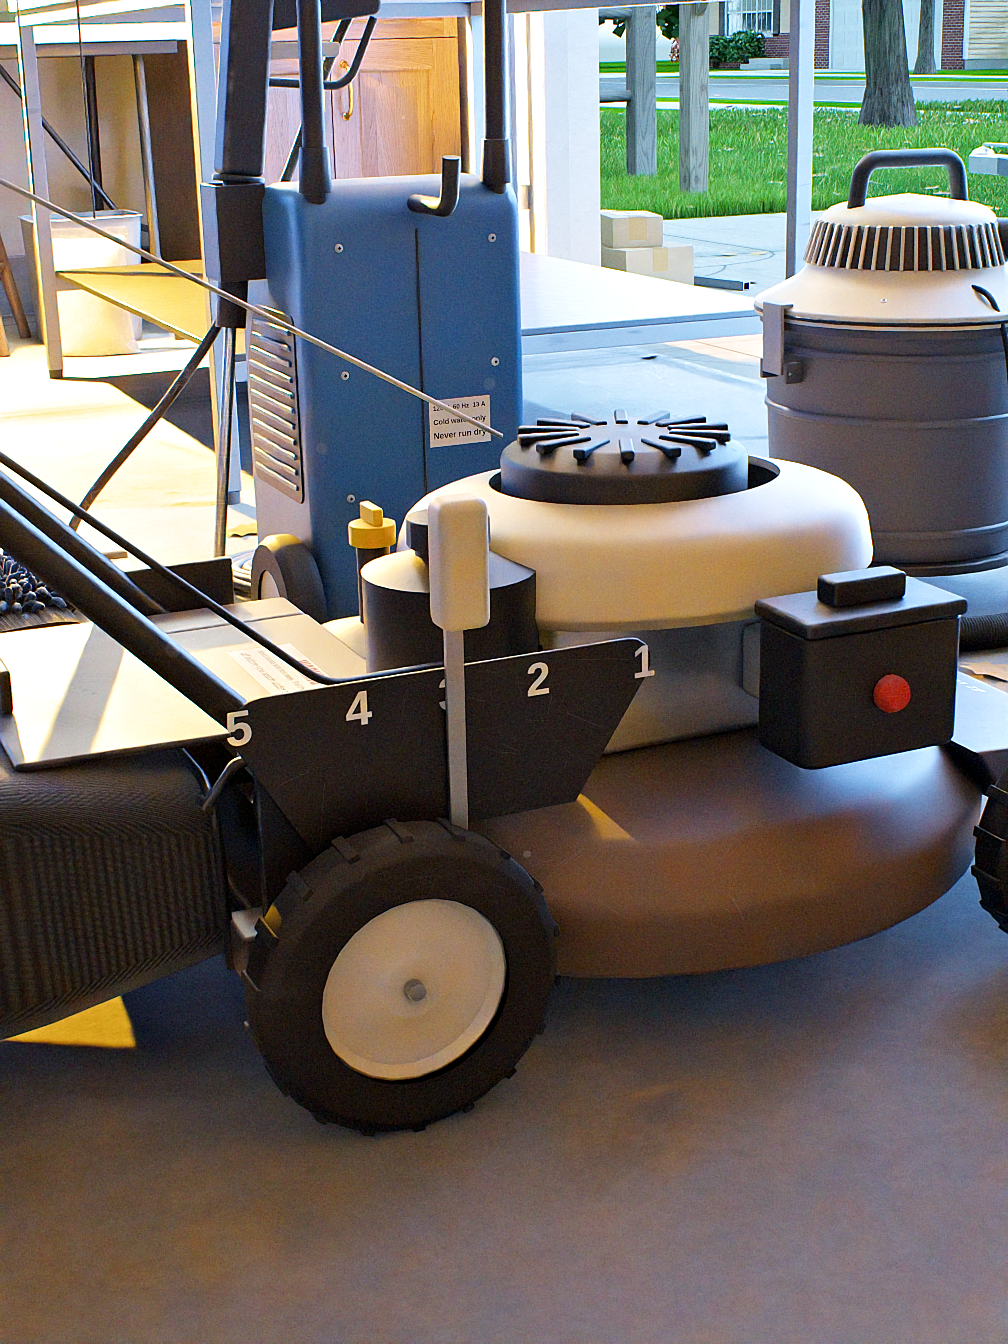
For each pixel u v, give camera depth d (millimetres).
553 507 1363
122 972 1198
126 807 1175
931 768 1399
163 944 1207
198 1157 1171
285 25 1977
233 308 2022
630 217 4977
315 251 1908
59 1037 1318
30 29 3828
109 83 5029
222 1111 1222
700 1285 1037
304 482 2004
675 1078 1248
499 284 1998
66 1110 1226
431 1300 1030
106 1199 1129
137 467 3151
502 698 1185
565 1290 1036
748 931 1258
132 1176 1152
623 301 3274
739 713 1432
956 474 2137
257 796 1144
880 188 8279
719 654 1409
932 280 2101
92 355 4337
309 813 1152
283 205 1932
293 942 1113
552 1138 1183
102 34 4234
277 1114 1217
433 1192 1129
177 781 1206
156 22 3925
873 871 1294
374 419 1983
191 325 3119
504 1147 1174
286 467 2036
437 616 1129
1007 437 2151
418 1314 1019
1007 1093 1218
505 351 2023
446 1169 1153
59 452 3289
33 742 1198
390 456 2002
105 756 1181
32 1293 1042
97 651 1384
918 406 2105
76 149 5042
